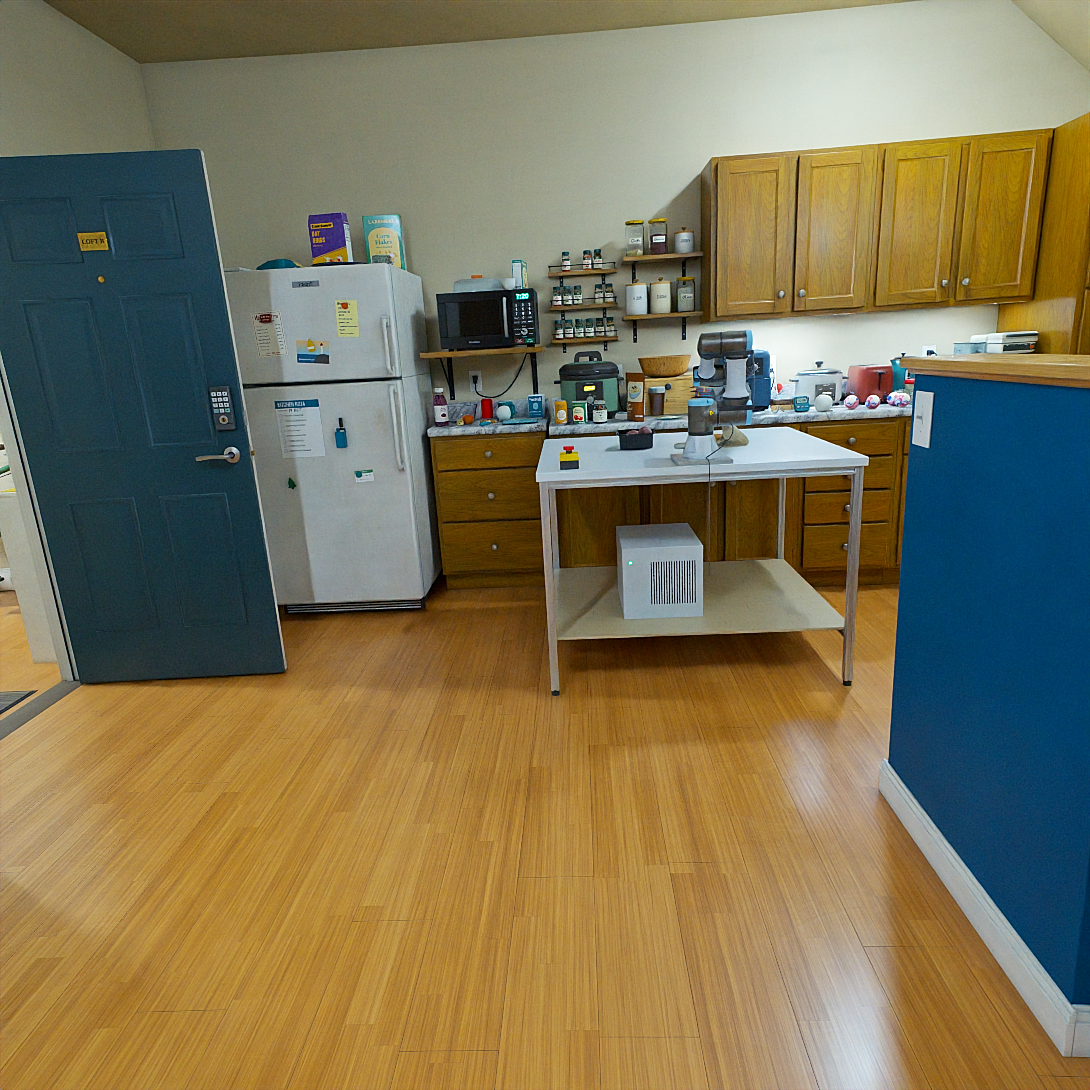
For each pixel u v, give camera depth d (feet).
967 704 5.332
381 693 9.442
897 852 6.108
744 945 5.265
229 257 13.180
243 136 12.673
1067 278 11.092
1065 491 4.164
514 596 12.820
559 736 8.158
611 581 11.003
